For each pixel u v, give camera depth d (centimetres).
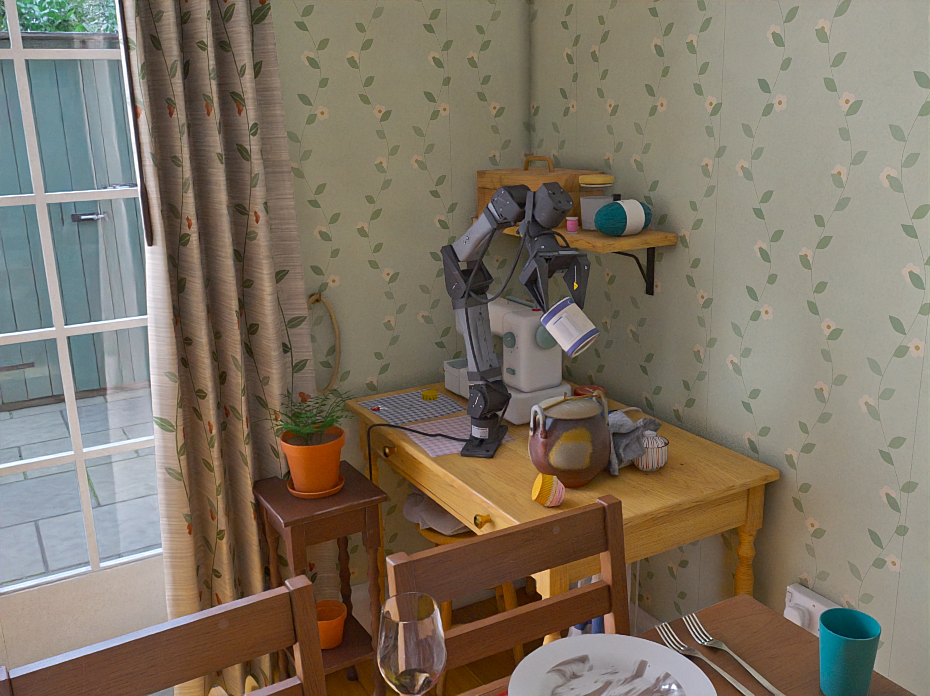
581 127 234.4
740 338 196.8
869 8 158.0
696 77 196.4
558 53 238.2
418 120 237.3
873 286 165.8
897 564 170.5
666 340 218.1
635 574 243.7
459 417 226.4
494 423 205.8
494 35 243.0
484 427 205.1
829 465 180.9
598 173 226.1
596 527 132.7
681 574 226.7
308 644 112.9
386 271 242.2
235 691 230.2
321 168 226.9
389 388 250.4
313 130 223.8
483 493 182.2
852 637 118.6
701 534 186.5
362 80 227.3
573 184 222.9
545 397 219.6
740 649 127.0
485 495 181.3
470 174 248.6
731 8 184.9
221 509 215.6
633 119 216.3
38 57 211.3
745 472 189.1
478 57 242.0
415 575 119.0
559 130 243.0
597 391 186.7
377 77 229.1
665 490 181.4
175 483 209.5
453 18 236.0
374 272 240.5
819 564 187.1
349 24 222.5
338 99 225.3
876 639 112.3
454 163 245.4
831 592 185.5
